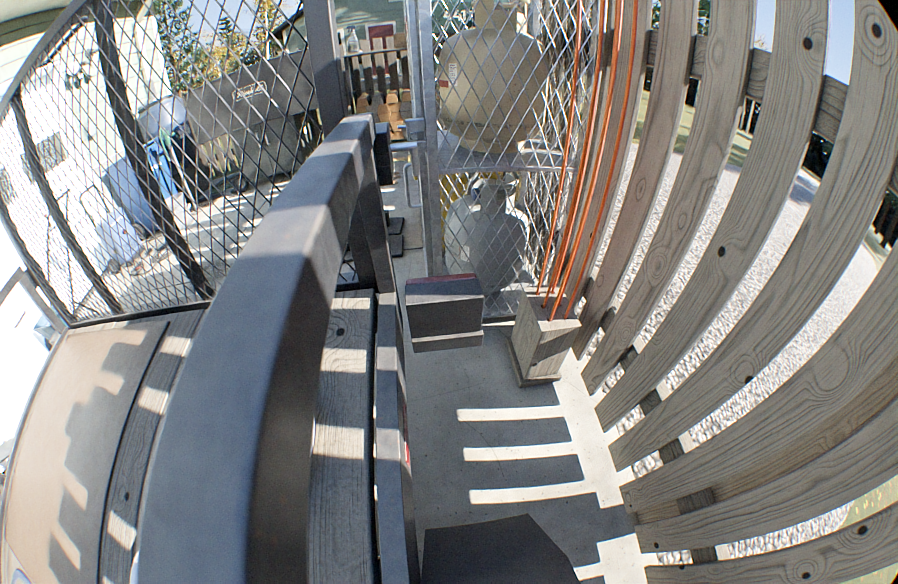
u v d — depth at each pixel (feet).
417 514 2.180
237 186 7.545
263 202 6.848
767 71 0.474
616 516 1.955
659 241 1.589
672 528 1.273
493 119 2.080
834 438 0.383
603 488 2.173
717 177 1.017
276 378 0.233
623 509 1.986
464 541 1.127
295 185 0.513
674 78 1.044
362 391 1.293
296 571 0.169
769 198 0.715
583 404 2.822
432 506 2.230
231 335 0.254
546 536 1.027
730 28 0.511
